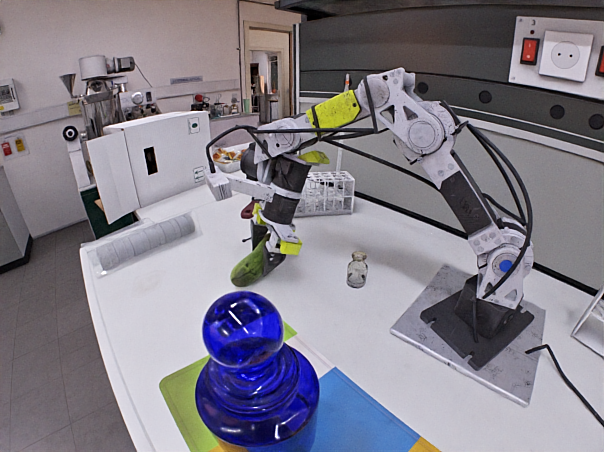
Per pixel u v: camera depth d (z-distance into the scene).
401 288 0.484
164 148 0.794
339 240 0.629
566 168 0.407
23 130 1.962
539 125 0.418
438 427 0.261
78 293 1.692
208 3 2.723
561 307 0.404
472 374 0.308
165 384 0.310
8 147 1.890
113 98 1.968
